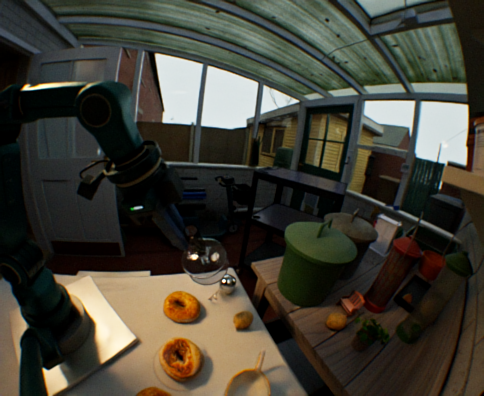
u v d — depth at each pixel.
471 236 0.429
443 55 0.495
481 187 0.073
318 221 1.458
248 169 2.609
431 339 0.179
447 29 0.315
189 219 1.918
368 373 0.186
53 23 0.712
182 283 0.475
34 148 0.960
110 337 0.249
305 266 0.364
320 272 0.346
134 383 0.184
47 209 1.147
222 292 0.463
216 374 0.236
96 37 1.332
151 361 0.238
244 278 1.582
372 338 0.233
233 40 1.422
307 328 0.326
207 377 0.228
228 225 2.296
